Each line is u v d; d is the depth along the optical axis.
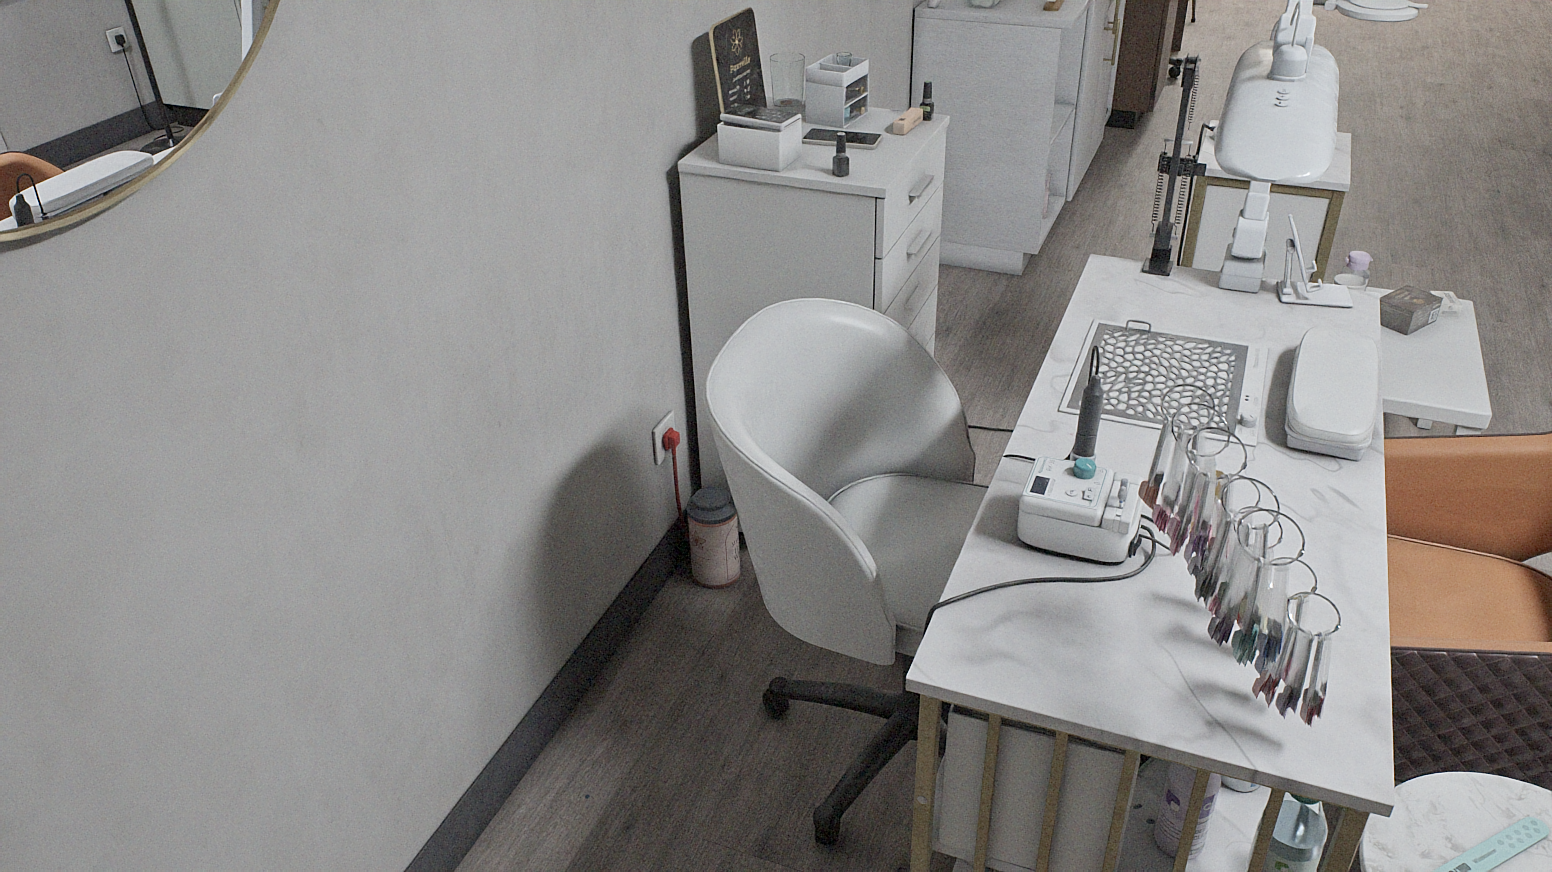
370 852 1.765
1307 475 1.511
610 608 2.361
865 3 3.118
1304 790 1.110
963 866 1.832
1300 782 1.107
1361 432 1.514
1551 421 3.062
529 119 1.787
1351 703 1.186
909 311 2.412
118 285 1.180
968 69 3.551
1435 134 4.846
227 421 1.346
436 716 1.861
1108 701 1.194
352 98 1.433
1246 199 1.881
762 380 1.821
